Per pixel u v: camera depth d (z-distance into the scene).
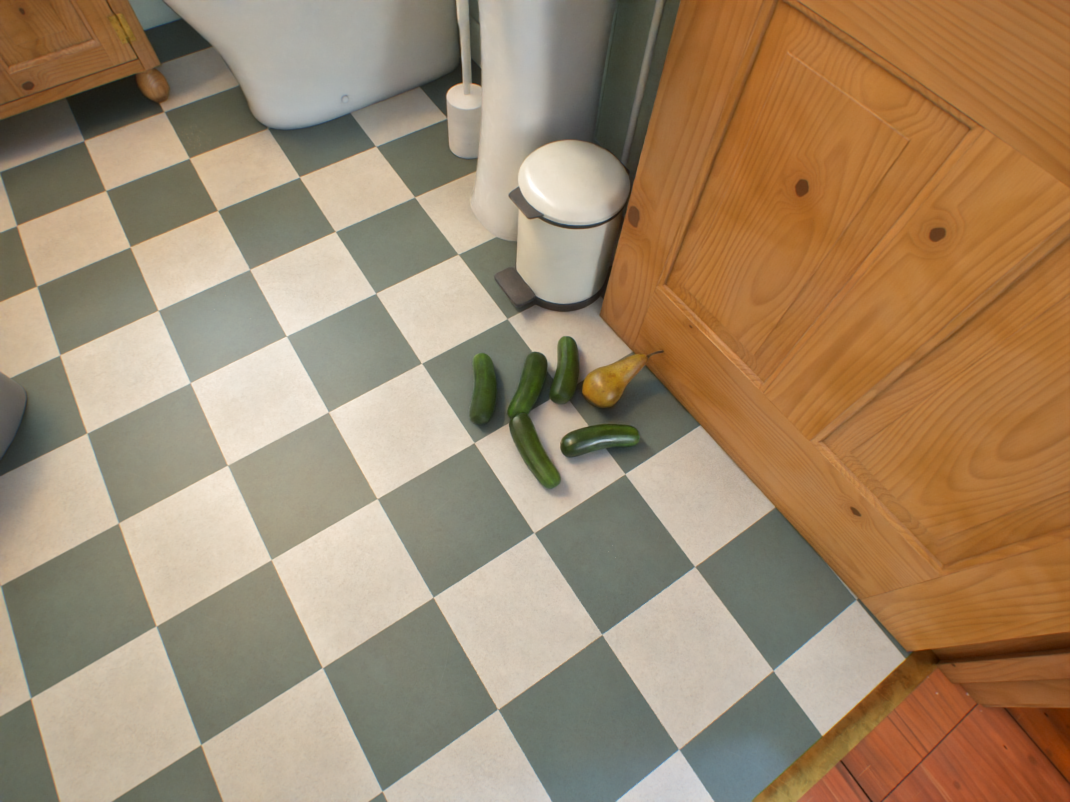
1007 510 0.671
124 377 1.140
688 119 0.760
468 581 0.997
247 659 0.927
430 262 1.296
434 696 0.916
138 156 1.408
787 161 0.674
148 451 1.075
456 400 1.148
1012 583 0.714
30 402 1.108
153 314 1.208
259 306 1.227
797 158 0.661
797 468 0.957
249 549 1.005
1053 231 0.489
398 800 0.852
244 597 0.969
